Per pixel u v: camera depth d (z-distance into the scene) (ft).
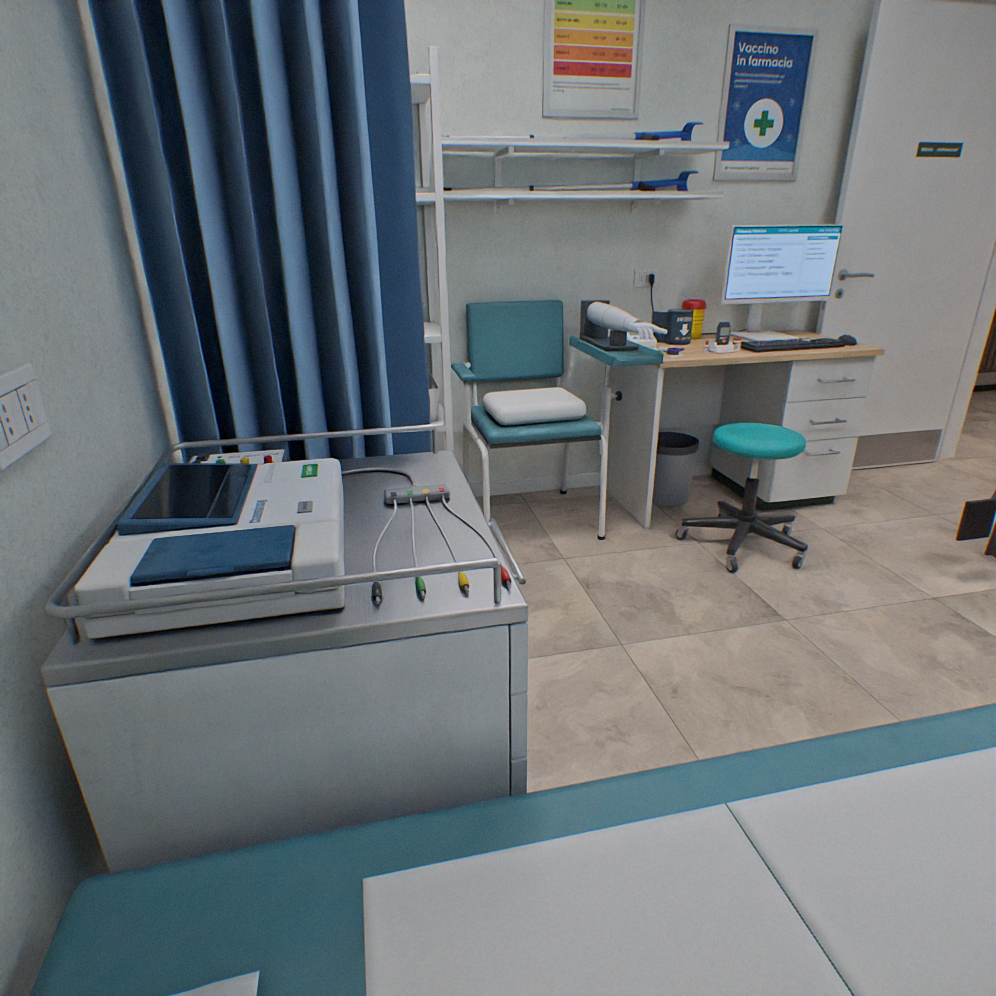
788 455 7.833
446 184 8.758
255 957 1.729
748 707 5.927
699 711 5.884
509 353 9.453
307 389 3.633
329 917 1.828
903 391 11.147
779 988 1.646
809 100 9.400
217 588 1.961
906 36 8.913
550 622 7.225
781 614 7.331
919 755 2.362
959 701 5.974
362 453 3.925
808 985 1.652
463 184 8.804
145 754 2.011
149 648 1.913
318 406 3.787
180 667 1.926
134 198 3.430
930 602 7.532
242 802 2.163
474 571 2.321
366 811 2.299
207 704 1.993
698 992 1.639
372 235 3.419
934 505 10.106
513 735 2.323
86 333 2.797
